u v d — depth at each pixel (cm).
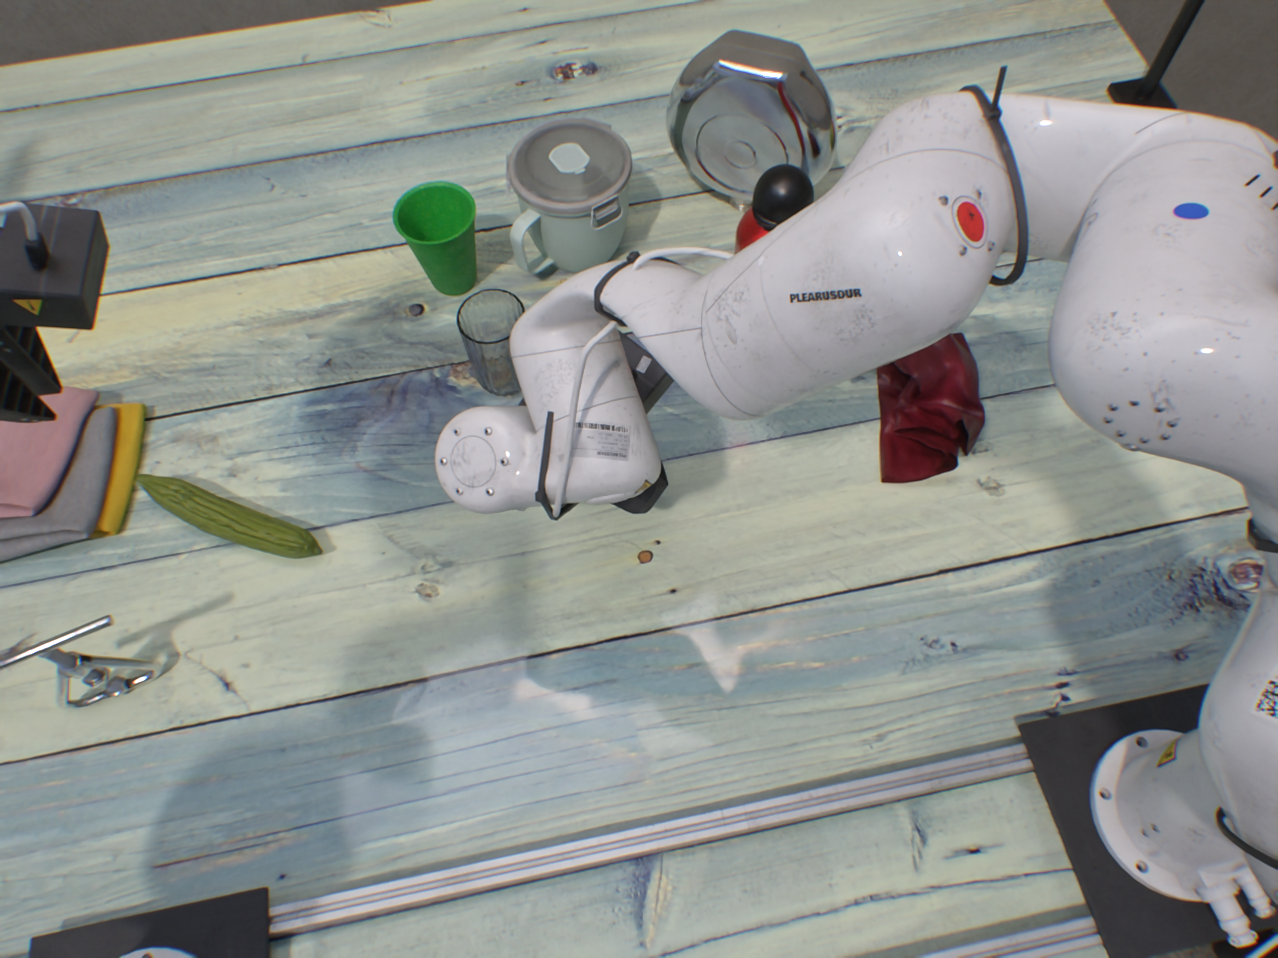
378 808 76.7
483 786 77.3
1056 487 88.7
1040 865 73.3
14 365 61.8
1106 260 36.4
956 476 89.6
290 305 101.9
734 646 82.3
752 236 78.1
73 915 73.6
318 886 74.1
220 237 106.8
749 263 45.1
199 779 78.3
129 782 78.3
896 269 38.6
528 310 59.7
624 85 116.8
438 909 73.0
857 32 120.2
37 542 86.6
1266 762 39.2
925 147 41.0
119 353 99.5
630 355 73.8
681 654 82.1
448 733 79.5
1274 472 34.8
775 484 89.8
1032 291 99.8
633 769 77.6
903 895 72.5
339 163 111.9
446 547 87.7
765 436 92.3
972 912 71.8
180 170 112.1
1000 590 84.0
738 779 77.0
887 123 44.3
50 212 53.0
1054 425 91.9
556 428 59.9
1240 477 36.4
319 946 72.1
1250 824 43.3
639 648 82.5
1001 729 78.3
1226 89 180.4
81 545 88.9
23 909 73.9
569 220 93.3
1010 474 89.5
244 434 94.2
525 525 88.5
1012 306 98.9
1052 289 99.8
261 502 90.5
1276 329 31.6
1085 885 70.1
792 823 75.3
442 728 79.7
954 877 73.0
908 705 79.4
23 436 90.6
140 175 111.9
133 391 97.1
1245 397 32.3
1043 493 88.5
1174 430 34.4
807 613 83.6
